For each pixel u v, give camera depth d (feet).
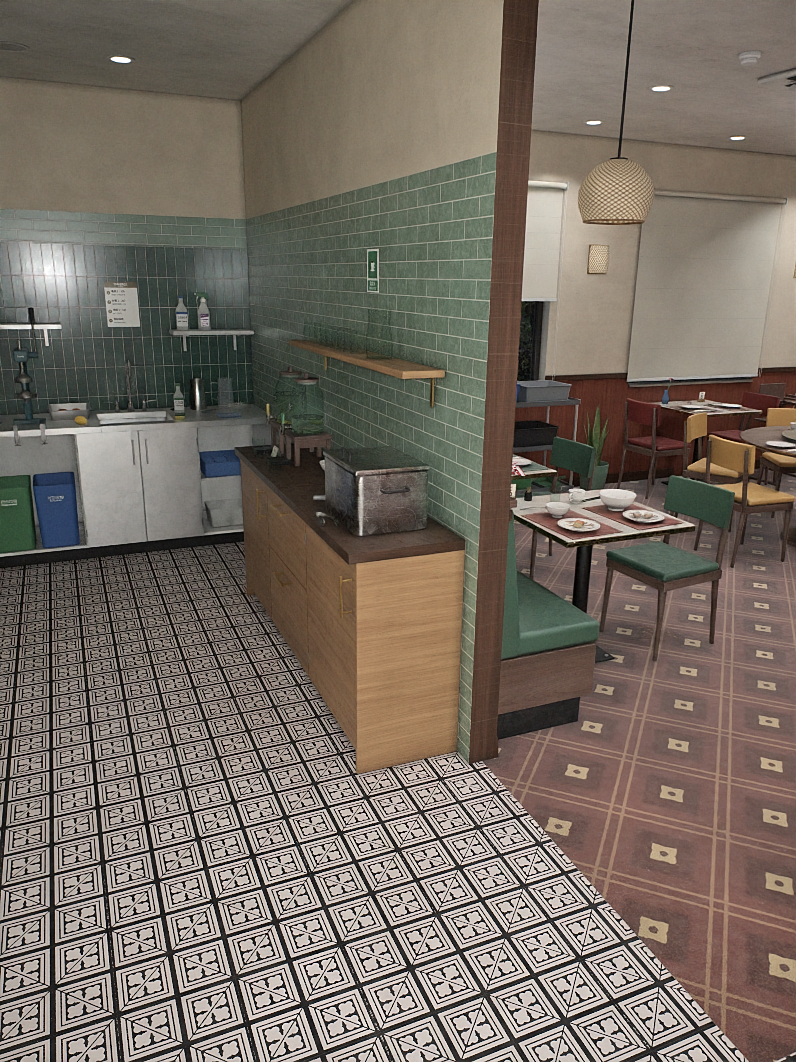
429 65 9.272
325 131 12.801
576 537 11.423
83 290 17.534
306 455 14.125
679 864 8.587
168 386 18.811
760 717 11.525
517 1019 6.756
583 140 21.213
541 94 16.647
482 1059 6.405
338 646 10.216
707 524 20.703
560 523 11.878
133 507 17.362
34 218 16.811
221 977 7.113
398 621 9.646
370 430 12.337
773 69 14.414
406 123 10.004
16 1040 6.499
